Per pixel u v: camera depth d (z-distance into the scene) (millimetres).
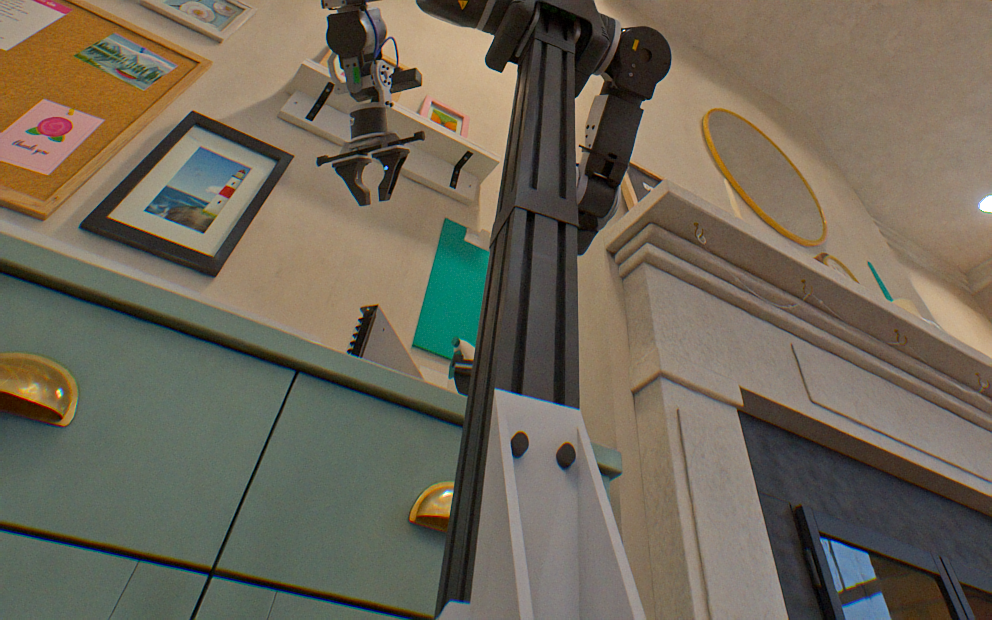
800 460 982
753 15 2437
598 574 252
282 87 1368
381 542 496
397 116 1400
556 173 506
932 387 1288
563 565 266
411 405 593
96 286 502
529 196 465
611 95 781
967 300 3174
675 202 1039
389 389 583
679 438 795
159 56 1214
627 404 867
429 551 512
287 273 1043
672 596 661
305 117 1309
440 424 598
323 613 443
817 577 808
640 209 1074
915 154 2838
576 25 765
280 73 1398
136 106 1099
